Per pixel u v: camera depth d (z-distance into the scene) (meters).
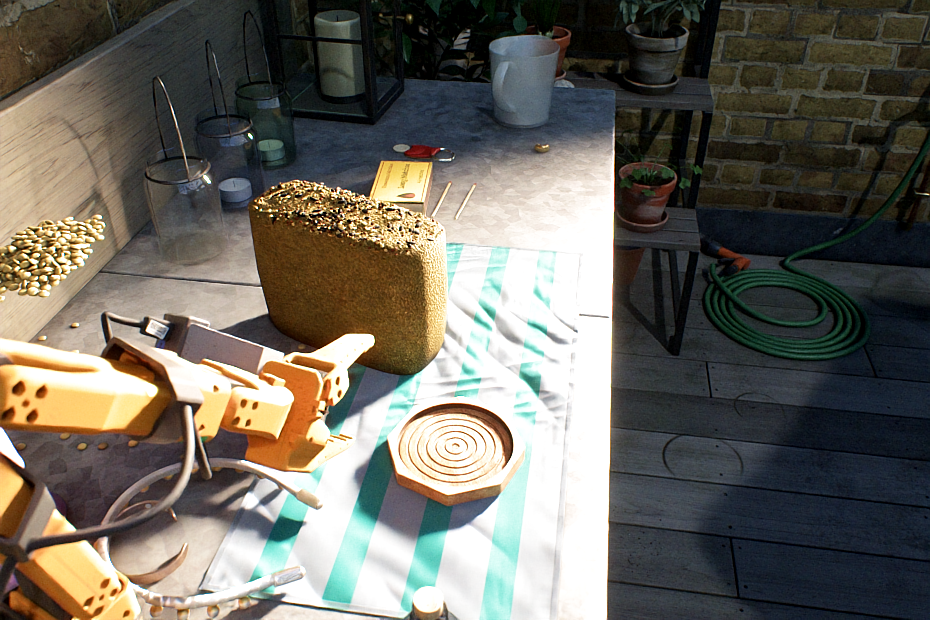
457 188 1.017
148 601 0.507
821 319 2.236
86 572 0.357
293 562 0.550
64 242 0.614
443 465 0.610
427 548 0.559
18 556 0.310
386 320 0.675
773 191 2.435
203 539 0.567
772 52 2.207
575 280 0.840
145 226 0.937
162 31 0.936
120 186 0.879
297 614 0.518
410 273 0.645
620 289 2.383
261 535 0.569
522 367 0.722
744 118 2.323
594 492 0.602
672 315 2.274
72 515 0.584
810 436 1.875
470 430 0.641
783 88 2.255
